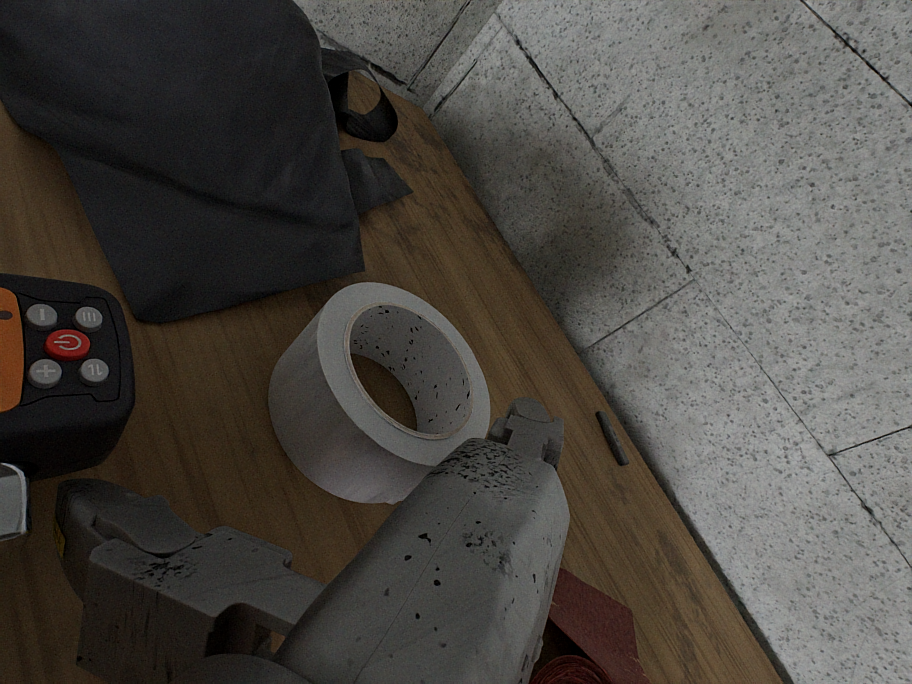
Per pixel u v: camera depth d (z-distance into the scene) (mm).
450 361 252
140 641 88
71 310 126
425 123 598
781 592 460
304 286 263
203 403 184
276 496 183
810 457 437
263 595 91
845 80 401
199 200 216
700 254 481
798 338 436
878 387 404
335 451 182
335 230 262
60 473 126
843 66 401
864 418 411
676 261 495
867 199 399
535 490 104
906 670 407
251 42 249
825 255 419
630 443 481
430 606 74
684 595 378
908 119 380
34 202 181
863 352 408
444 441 202
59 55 219
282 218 245
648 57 498
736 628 413
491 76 617
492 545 85
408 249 375
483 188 638
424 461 186
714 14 458
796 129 424
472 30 614
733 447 476
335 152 263
